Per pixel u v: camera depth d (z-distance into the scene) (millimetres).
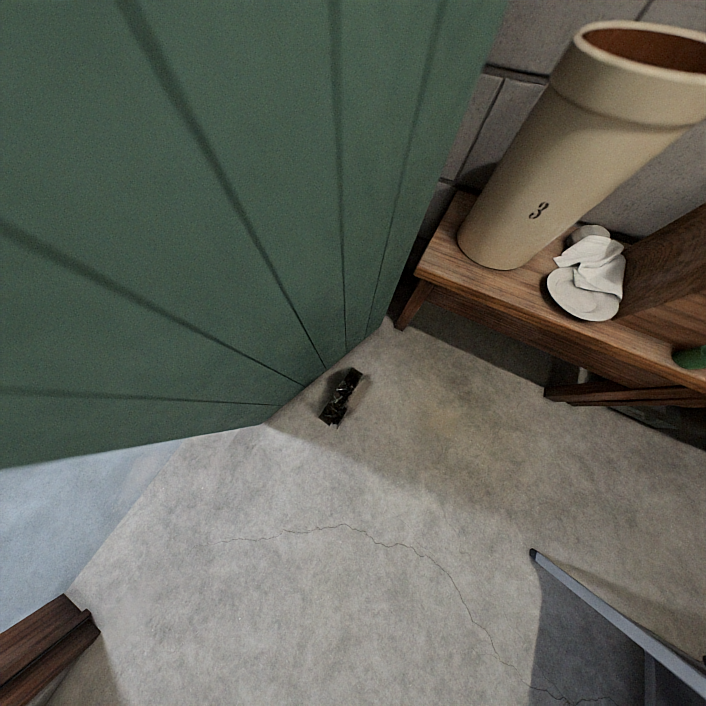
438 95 195
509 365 807
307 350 469
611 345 410
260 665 495
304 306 315
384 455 677
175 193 120
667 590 558
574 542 596
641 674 499
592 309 429
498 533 601
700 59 256
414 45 149
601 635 523
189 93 97
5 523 593
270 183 151
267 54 105
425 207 346
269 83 113
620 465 676
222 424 448
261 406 545
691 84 200
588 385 627
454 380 780
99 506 612
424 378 781
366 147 184
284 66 112
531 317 446
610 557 584
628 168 272
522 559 579
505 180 352
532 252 420
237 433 696
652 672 351
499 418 728
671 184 414
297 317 341
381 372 788
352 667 496
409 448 686
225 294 198
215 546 580
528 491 643
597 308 426
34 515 602
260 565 566
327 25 112
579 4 315
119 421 226
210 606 533
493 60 391
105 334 150
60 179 91
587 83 234
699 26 290
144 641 508
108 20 74
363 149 184
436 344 838
